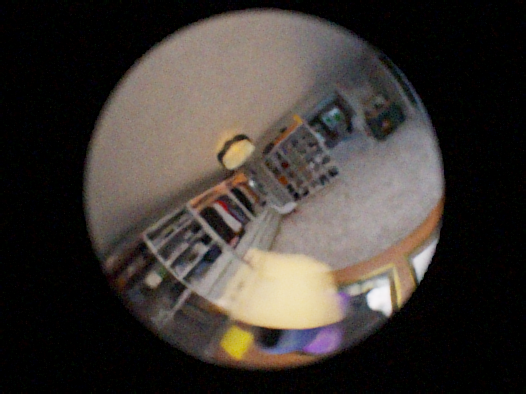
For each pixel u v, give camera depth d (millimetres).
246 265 1606
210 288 942
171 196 1490
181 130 743
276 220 3066
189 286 757
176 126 646
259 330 97
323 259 1008
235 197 2438
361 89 1039
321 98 1817
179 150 944
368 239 681
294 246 1669
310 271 64
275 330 109
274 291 51
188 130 828
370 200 1003
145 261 543
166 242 983
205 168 1923
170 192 1379
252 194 2937
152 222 1139
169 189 1297
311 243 1428
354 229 964
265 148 2930
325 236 1318
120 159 238
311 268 67
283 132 2421
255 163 3568
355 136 3155
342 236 1057
